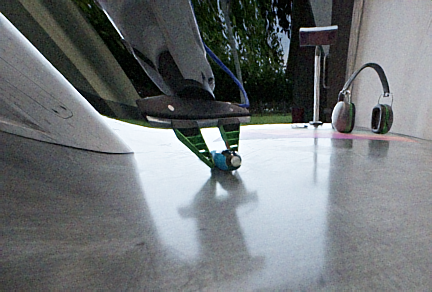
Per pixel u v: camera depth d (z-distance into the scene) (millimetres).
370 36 1013
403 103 895
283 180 303
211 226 191
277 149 501
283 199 245
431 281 137
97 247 163
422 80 814
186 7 309
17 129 393
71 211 210
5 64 401
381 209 227
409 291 129
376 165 389
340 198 251
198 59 306
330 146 548
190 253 157
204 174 329
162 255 155
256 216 209
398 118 936
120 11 305
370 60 1021
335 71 1538
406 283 135
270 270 143
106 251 159
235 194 256
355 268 146
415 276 141
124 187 283
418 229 193
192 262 149
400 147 592
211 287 129
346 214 216
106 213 213
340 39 1431
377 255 159
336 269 145
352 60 1105
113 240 172
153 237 176
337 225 197
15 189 233
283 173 332
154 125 310
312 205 233
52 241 166
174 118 317
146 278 135
